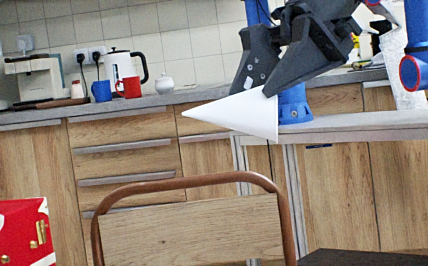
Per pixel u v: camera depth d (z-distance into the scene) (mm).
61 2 3979
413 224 3201
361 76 3131
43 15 4006
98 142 3421
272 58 819
